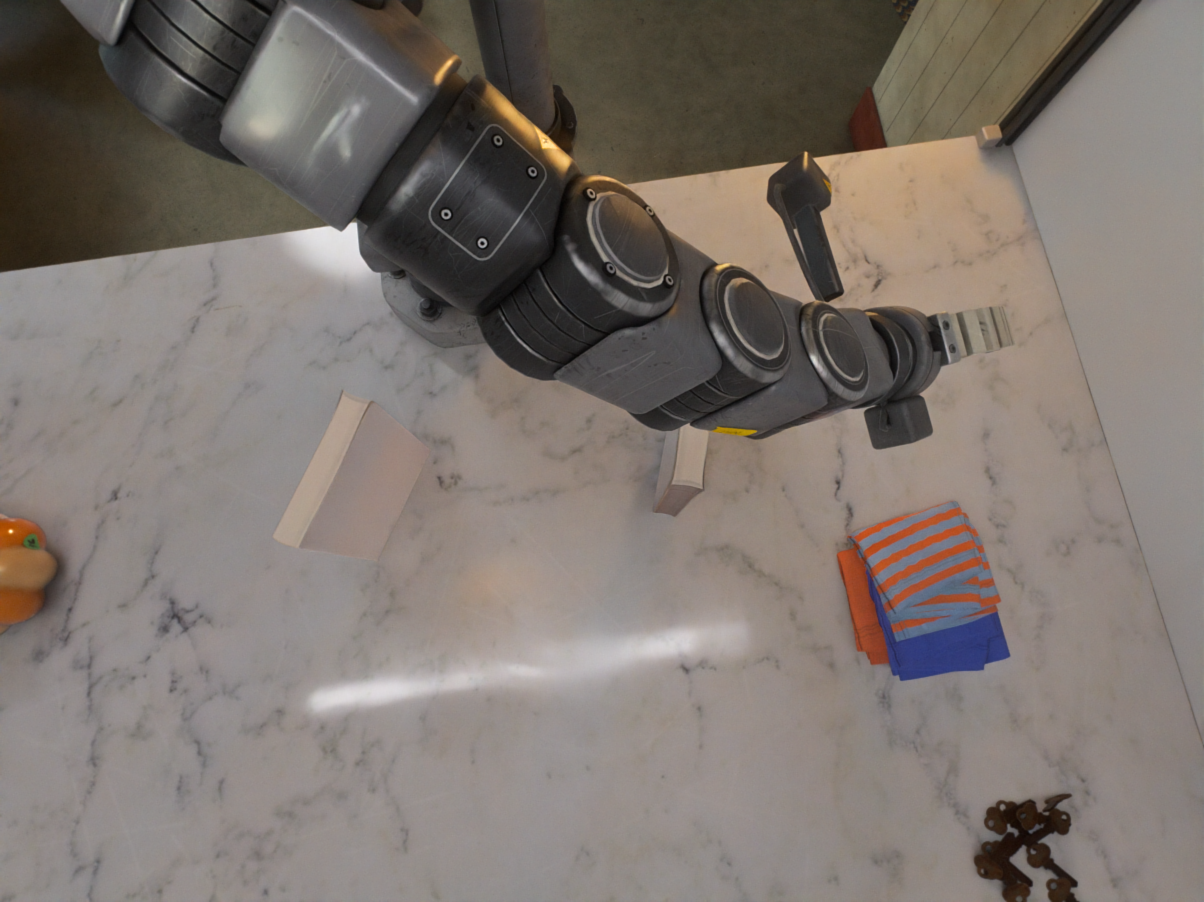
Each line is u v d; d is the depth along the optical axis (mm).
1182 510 651
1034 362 753
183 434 742
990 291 771
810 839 653
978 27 1210
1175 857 647
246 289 778
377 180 175
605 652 691
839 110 1754
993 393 745
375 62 159
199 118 167
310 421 744
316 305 773
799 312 261
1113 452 725
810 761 667
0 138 1753
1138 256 658
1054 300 768
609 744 672
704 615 698
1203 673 655
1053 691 680
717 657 689
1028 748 669
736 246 785
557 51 1797
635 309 194
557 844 653
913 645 674
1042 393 745
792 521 717
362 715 679
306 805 662
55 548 717
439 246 183
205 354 761
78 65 1798
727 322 219
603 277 188
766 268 779
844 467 729
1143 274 655
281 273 782
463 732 675
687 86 1772
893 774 664
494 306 210
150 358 761
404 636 695
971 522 716
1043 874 645
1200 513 633
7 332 769
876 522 717
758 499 723
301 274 781
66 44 1813
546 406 746
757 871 647
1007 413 741
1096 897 641
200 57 158
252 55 158
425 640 694
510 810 660
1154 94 615
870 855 649
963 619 677
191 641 696
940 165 805
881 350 302
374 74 160
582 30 1811
